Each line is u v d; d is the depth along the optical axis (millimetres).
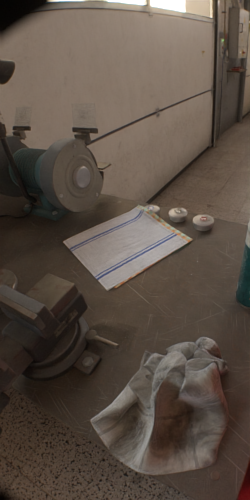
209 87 3099
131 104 1870
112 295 583
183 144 2889
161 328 514
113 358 469
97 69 1468
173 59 2184
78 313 485
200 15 2356
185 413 392
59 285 458
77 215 845
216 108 3404
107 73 1552
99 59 1452
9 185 835
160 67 2048
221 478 326
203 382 368
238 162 3313
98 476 965
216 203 2547
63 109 1352
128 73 1728
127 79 1740
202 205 2527
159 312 543
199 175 3046
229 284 596
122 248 700
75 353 458
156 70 2012
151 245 705
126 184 2115
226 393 416
